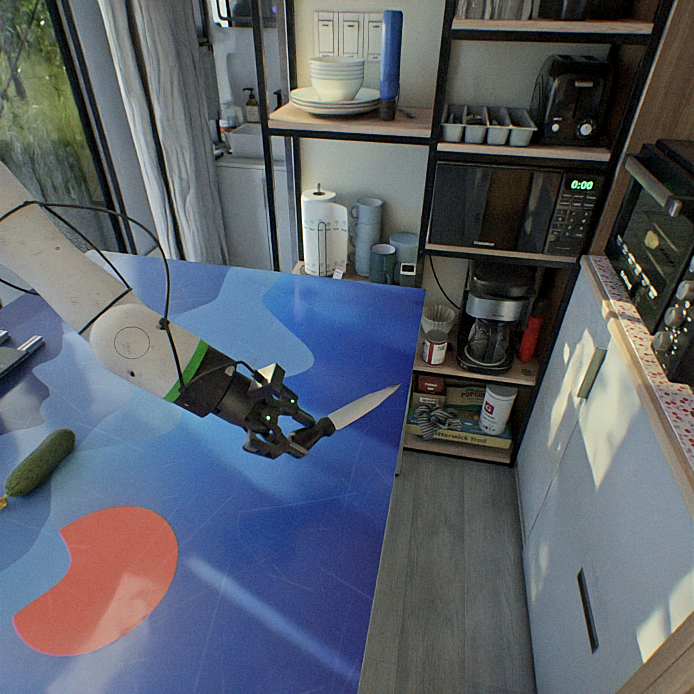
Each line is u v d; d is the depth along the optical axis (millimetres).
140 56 1919
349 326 1228
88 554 722
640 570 819
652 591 774
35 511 780
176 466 858
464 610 1437
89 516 774
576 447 1199
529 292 1438
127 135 2430
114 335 619
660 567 759
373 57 1404
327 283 1409
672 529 740
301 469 856
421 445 1902
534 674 1304
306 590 683
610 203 1217
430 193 1309
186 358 660
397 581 1505
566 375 1351
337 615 656
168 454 880
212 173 2345
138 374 644
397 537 1627
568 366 1343
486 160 1233
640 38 1031
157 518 773
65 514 776
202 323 1230
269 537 748
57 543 735
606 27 1032
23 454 875
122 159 2415
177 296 1337
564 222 1256
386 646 1354
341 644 627
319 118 1311
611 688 868
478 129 1203
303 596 676
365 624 647
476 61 1368
